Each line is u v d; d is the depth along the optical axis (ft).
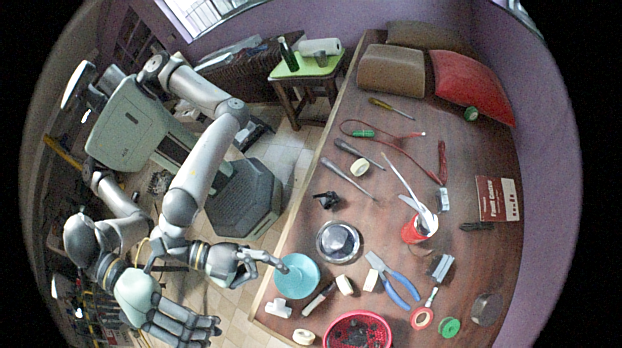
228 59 4.467
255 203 3.045
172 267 3.487
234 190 3.320
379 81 1.908
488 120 1.325
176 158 2.419
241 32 4.286
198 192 0.939
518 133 0.943
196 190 0.928
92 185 1.009
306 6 3.026
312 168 1.917
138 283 0.408
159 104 1.510
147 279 0.462
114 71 0.987
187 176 0.919
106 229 0.525
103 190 1.089
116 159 1.237
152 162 7.631
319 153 1.969
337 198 1.561
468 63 1.264
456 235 1.134
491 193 1.066
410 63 1.721
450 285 0.978
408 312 1.034
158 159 2.186
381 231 1.424
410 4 1.930
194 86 1.248
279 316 1.372
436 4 1.529
